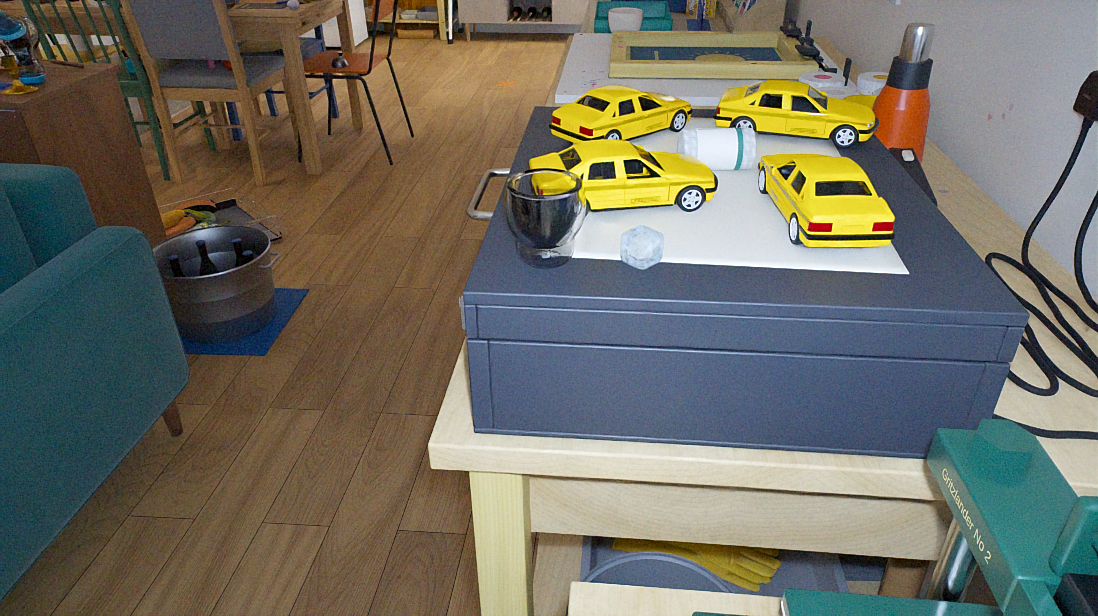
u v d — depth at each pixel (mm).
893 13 1604
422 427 2042
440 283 2724
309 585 1609
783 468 634
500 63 5551
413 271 2804
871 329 570
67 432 1539
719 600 636
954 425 608
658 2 2794
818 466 632
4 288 1592
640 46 1905
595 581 1044
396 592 1590
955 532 505
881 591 1183
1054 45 1008
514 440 660
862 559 1360
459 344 2385
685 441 642
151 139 4099
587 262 626
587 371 614
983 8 1208
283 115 4473
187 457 1952
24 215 1641
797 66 1593
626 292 583
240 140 4085
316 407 2120
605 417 636
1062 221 970
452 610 1552
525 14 6293
